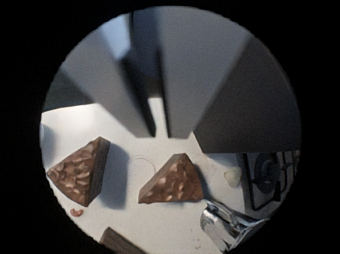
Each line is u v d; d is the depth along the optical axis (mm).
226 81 132
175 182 173
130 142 231
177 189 174
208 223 207
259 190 332
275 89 88
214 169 266
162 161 240
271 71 84
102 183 206
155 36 686
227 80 130
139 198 171
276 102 91
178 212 231
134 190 218
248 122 128
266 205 321
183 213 233
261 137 119
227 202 261
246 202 314
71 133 205
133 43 783
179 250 216
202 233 234
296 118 79
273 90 90
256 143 128
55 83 950
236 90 125
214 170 266
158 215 220
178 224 226
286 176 365
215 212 214
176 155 216
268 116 104
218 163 271
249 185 318
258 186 331
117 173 215
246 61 100
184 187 178
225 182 268
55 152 191
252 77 102
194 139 266
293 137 87
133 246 197
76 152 147
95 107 224
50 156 187
